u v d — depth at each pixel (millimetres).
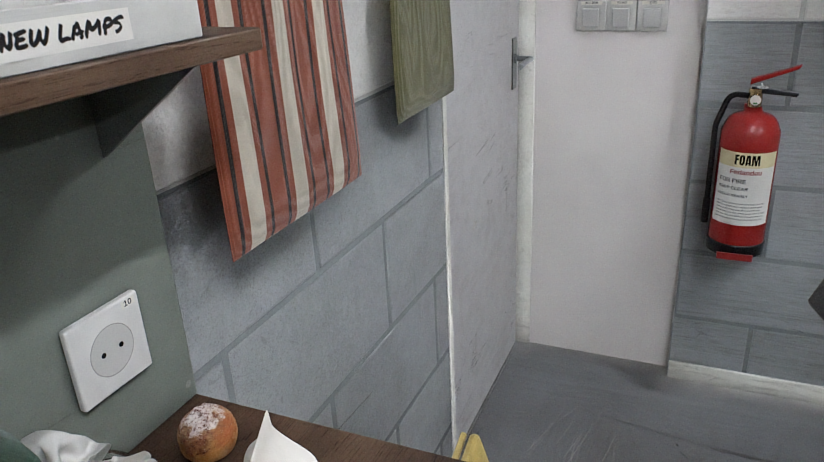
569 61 2066
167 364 721
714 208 1885
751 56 1833
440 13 1201
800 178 1898
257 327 909
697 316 2161
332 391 1124
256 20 725
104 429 652
